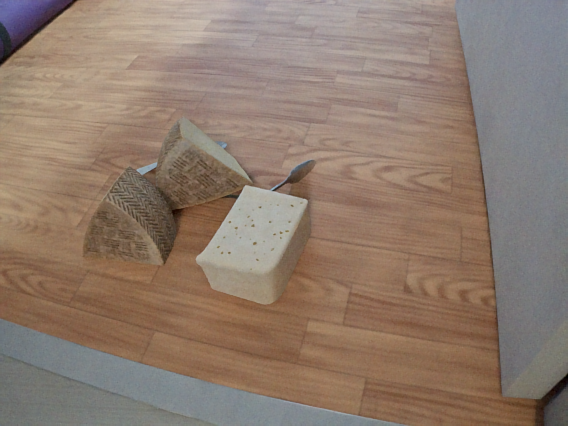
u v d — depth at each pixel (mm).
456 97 755
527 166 432
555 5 372
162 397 447
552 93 375
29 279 552
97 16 1054
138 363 472
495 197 544
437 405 431
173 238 581
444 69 813
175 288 536
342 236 574
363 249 560
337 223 588
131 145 712
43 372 469
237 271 480
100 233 533
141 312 516
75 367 470
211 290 532
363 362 466
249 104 763
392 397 440
